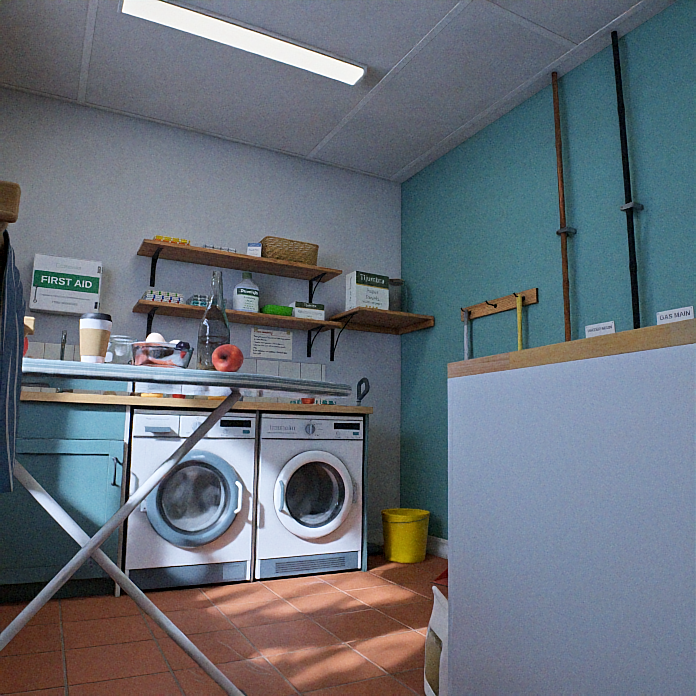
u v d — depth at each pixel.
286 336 3.692
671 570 0.831
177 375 1.210
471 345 3.413
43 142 3.131
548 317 2.893
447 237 3.713
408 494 3.864
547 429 1.092
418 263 3.990
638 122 2.500
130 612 2.286
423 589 2.740
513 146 3.221
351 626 2.194
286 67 2.912
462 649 1.274
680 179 2.304
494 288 3.273
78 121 3.234
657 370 0.883
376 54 2.798
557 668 1.015
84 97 3.172
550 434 1.084
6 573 2.287
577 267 2.752
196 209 3.510
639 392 0.910
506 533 1.175
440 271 3.752
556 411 1.075
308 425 3.020
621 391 0.942
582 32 2.589
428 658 1.577
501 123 3.326
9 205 0.422
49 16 2.521
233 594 2.595
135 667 1.748
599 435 0.977
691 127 2.273
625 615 0.896
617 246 2.557
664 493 0.854
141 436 2.628
